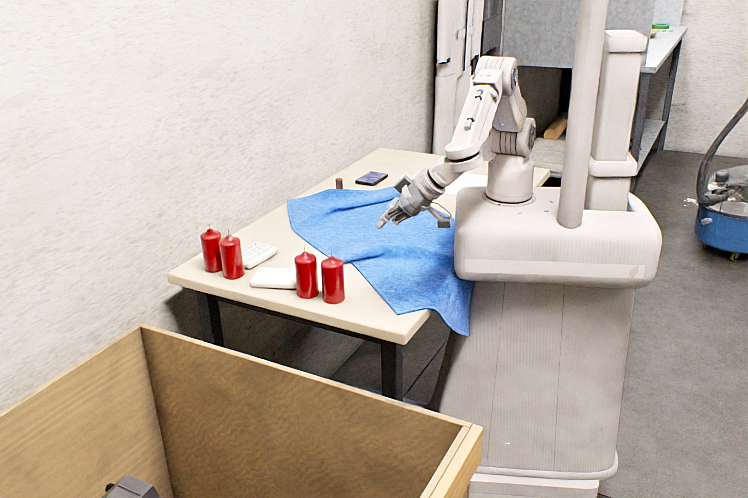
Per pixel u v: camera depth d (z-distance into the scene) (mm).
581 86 1319
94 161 1418
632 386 2459
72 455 1287
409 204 1267
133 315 1597
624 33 1411
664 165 4650
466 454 1024
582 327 1596
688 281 3159
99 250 1472
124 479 1034
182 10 1561
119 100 1447
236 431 1370
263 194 1966
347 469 1257
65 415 1255
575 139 1364
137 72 1477
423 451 1147
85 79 1364
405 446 1162
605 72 1420
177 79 1585
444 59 2734
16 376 1348
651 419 2295
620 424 2276
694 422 2278
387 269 1573
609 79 1417
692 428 2251
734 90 4613
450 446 1113
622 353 1637
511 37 3617
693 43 4616
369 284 1518
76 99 1354
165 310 1690
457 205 1621
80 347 1475
